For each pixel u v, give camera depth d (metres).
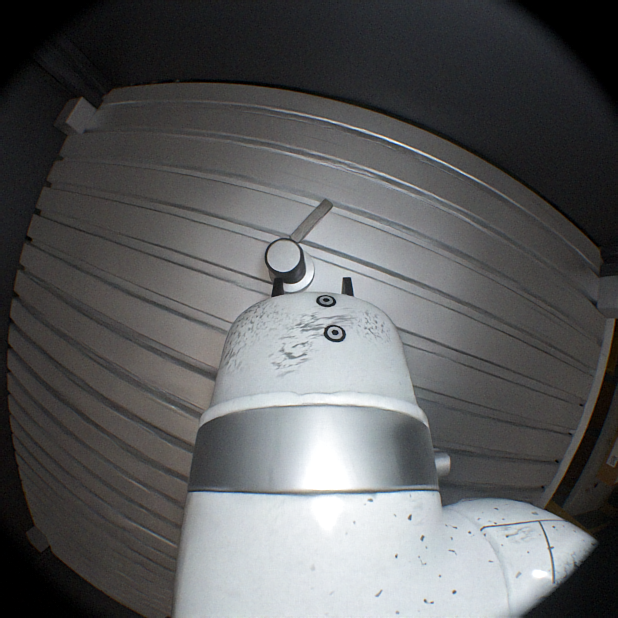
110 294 0.211
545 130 0.120
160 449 0.209
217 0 0.100
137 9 0.095
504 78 0.102
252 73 0.193
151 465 0.210
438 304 0.199
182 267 0.208
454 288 0.198
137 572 0.213
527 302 0.194
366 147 0.201
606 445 0.437
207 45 0.155
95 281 0.212
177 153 0.209
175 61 0.178
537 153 0.149
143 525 0.216
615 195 0.112
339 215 0.202
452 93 0.144
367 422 0.057
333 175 0.203
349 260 0.214
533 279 0.194
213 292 0.206
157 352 0.211
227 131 0.207
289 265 0.138
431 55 0.117
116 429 0.211
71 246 0.214
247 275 0.206
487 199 0.196
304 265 0.157
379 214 0.201
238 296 0.205
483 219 0.197
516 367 0.195
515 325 0.195
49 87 0.141
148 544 0.216
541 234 0.193
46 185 0.602
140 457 0.212
